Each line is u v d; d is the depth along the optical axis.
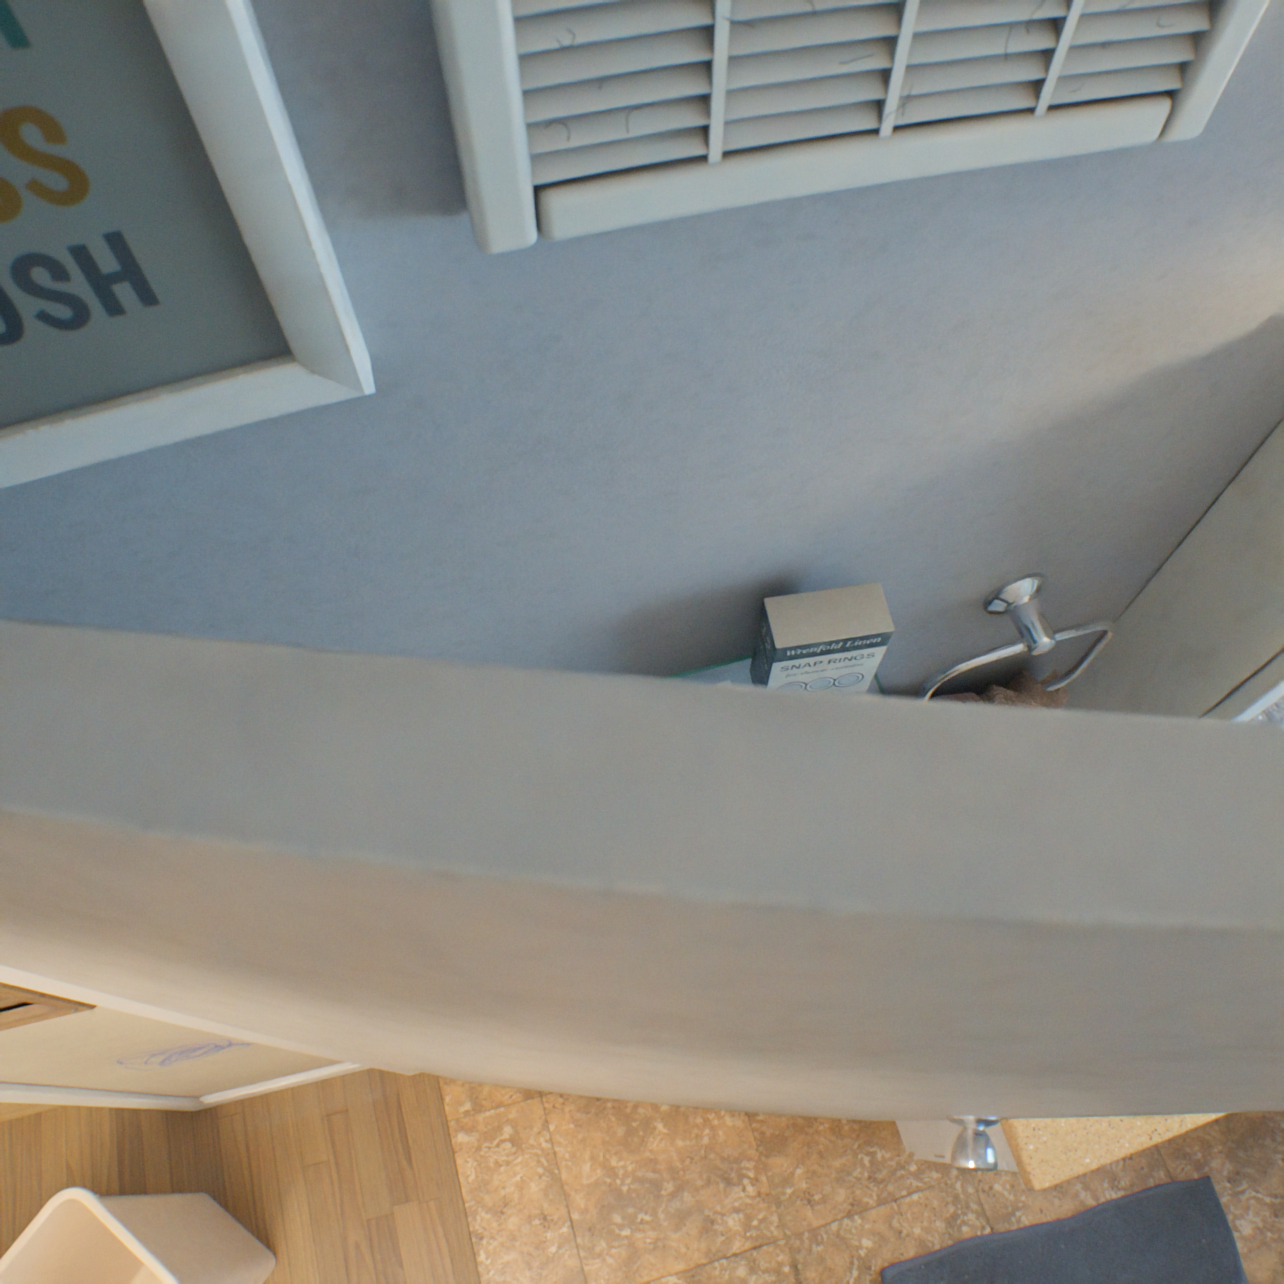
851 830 0.136
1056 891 0.131
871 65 0.269
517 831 0.136
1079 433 0.525
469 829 0.137
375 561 0.447
